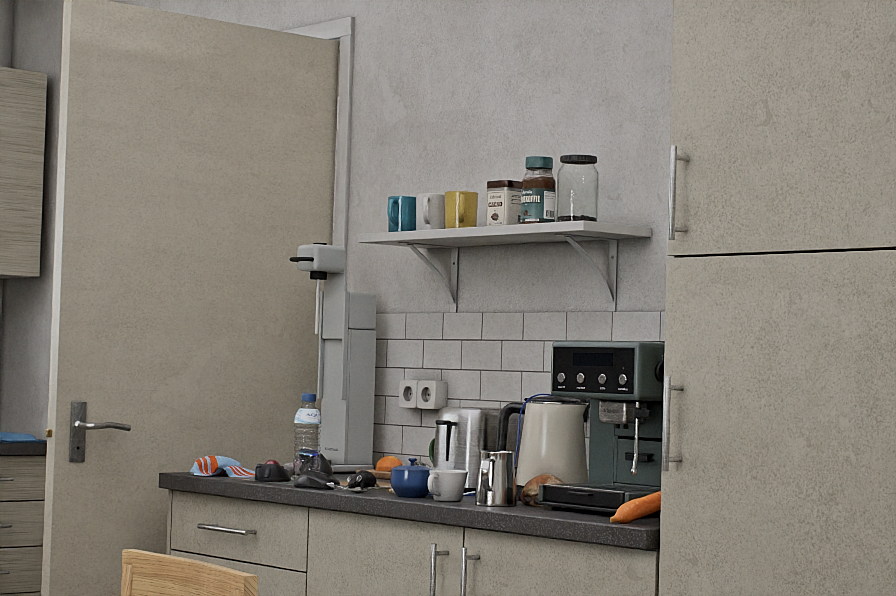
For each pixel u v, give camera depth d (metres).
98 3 4.577
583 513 3.594
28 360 6.347
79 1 4.542
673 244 3.302
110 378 4.588
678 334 3.282
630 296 4.191
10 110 6.159
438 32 4.755
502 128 4.549
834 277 3.027
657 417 3.631
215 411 4.792
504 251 4.522
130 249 4.630
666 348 3.302
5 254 6.142
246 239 4.862
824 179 3.053
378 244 4.902
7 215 6.148
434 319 4.701
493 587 3.620
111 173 4.596
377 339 4.874
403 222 4.575
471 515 3.635
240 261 4.848
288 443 4.944
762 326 3.138
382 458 4.605
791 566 3.066
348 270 4.996
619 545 3.327
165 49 4.704
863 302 2.981
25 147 6.194
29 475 5.927
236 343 4.837
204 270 4.774
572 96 4.366
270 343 4.909
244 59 4.864
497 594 3.610
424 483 3.885
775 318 3.117
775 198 3.130
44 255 6.297
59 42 6.289
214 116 4.800
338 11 5.087
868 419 2.962
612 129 4.260
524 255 4.466
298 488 4.083
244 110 4.862
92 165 4.561
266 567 4.205
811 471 3.044
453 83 4.700
